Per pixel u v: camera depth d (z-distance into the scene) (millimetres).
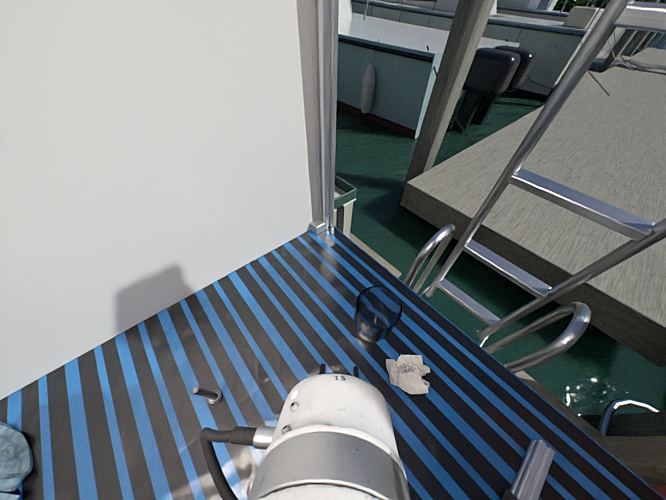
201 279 459
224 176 363
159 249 364
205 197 363
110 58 217
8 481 267
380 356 401
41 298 295
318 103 384
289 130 391
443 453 318
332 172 485
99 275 327
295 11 293
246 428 134
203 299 459
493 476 304
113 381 359
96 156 251
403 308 464
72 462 295
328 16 298
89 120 232
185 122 287
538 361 629
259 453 311
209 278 472
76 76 209
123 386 355
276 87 335
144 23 217
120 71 226
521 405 359
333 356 398
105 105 233
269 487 86
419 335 428
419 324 443
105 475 289
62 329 336
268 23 282
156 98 256
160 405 341
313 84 367
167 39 234
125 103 242
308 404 132
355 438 100
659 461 514
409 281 900
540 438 332
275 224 506
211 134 315
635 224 471
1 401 334
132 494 279
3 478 277
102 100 229
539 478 289
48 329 323
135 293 381
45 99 205
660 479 520
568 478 304
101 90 225
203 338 409
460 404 358
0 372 313
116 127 248
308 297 472
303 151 437
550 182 563
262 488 88
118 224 305
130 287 369
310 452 93
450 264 980
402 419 342
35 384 350
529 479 288
